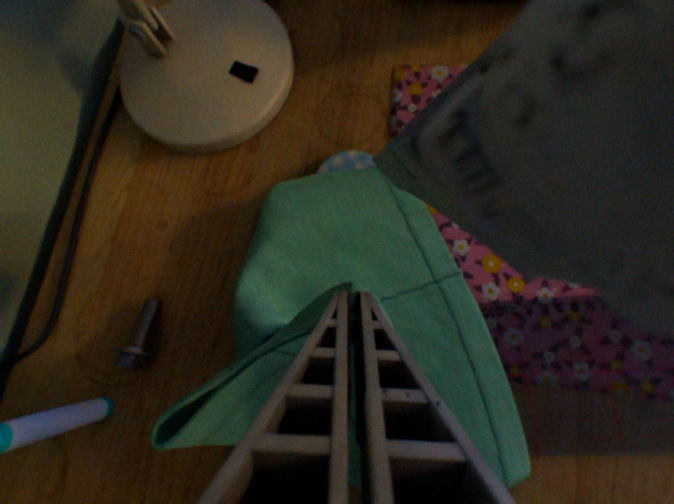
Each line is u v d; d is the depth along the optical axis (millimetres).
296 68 321
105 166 323
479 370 242
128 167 320
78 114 341
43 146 313
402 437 84
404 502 73
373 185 265
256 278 253
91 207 316
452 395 240
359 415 89
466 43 306
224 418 173
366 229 262
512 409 235
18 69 286
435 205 101
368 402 78
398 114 298
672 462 225
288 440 69
